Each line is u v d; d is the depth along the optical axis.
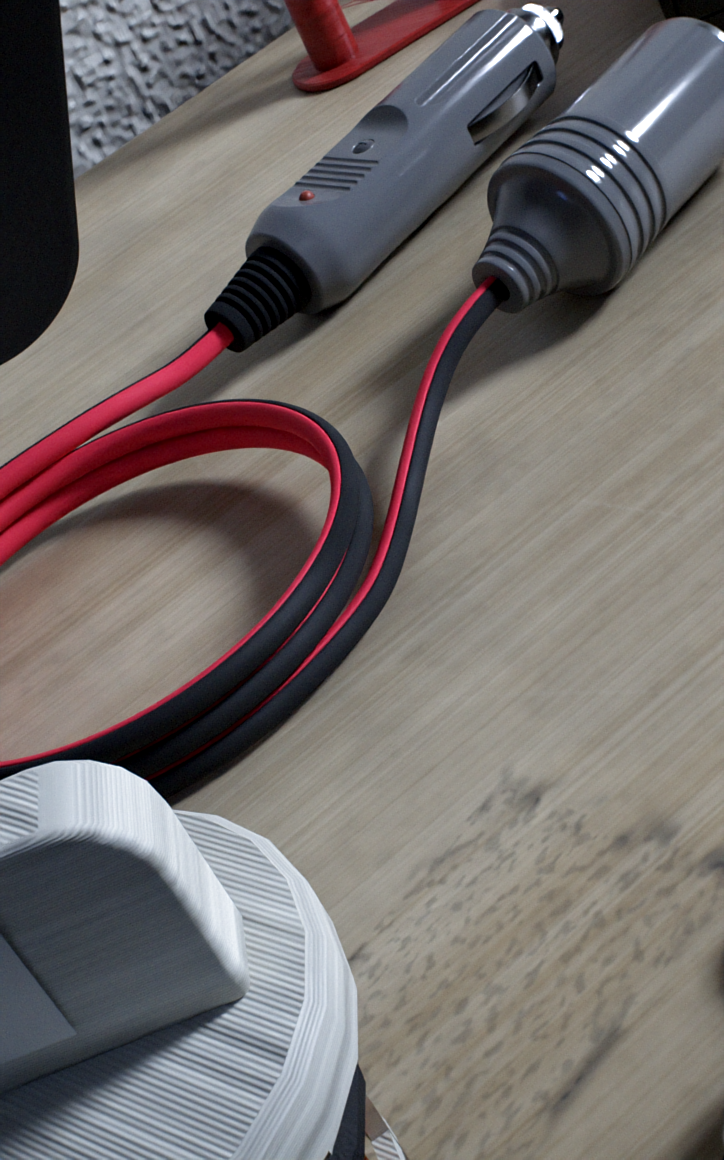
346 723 0.262
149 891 0.114
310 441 0.294
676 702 0.241
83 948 0.115
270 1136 0.112
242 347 0.335
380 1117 0.138
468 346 0.321
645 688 0.245
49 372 0.371
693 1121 0.196
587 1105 0.203
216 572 0.300
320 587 0.266
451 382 0.315
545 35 0.363
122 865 0.112
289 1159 0.113
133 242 0.399
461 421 0.305
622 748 0.239
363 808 0.249
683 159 0.311
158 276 0.383
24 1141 0.118
